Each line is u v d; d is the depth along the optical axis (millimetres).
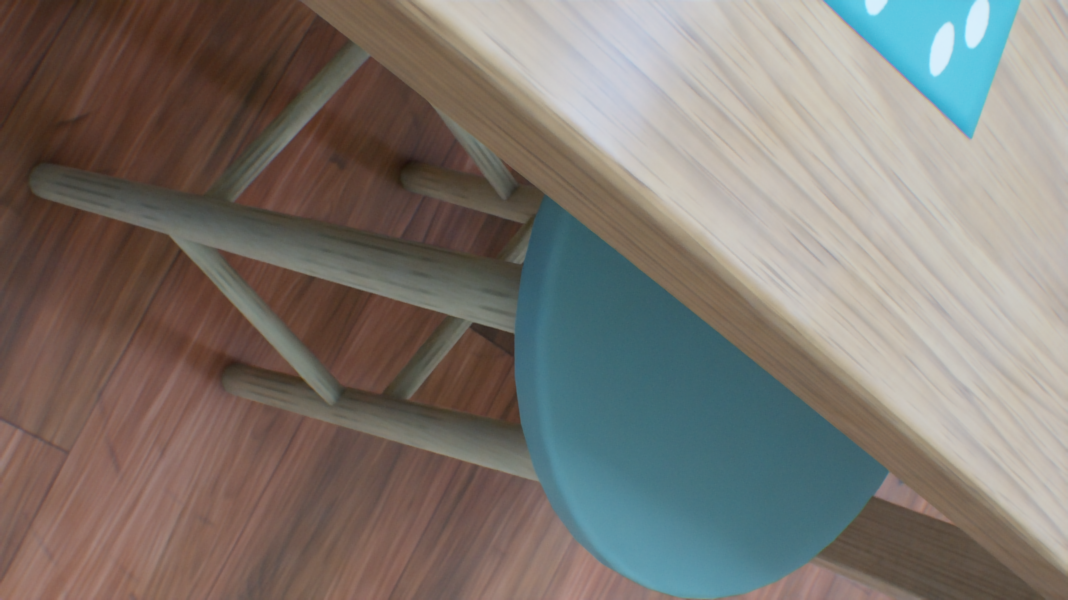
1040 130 317
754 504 690
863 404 299
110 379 1125
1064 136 324
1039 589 413
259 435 1223
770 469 693
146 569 1175
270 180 1186
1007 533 354
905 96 282
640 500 638
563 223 587
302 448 1253
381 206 1261
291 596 1273
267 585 1254
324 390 1016
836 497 731
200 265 940
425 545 1360
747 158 256
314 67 1193
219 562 1219
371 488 1308
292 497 1255
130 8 1080
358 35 231
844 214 276
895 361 295
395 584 1345
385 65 240
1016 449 334
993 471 329
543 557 1460
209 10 1122
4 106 1030
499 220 1347
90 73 1069
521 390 607
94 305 1106
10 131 1037
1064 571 367
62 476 1112
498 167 1076
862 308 285
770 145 259
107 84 1079
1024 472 339
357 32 230
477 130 250
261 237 804
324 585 1294
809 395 319
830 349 281
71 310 1094
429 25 210
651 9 235
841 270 278
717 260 257
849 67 269
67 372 1100
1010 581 1048
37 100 1046
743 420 673
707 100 247
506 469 854
